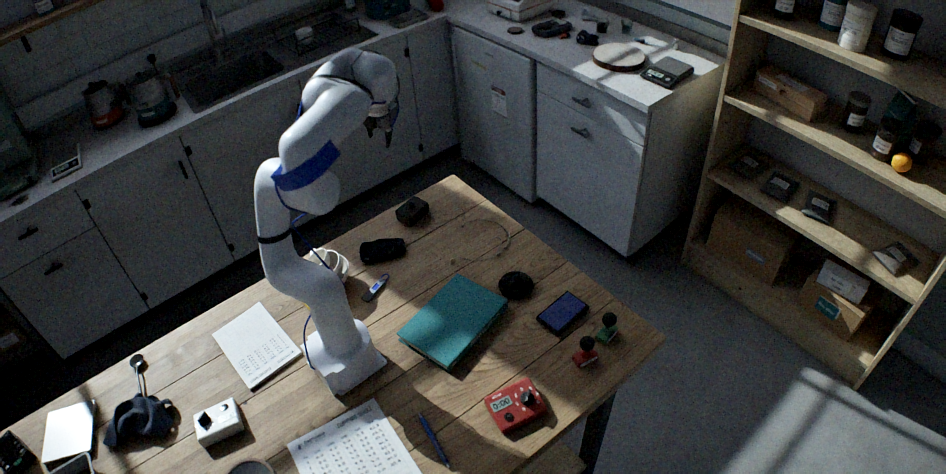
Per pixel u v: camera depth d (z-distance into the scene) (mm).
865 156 1591
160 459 1041
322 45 2532
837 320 1935
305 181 884
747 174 2096
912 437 1737
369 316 1302
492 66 2588
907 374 1937
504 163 2915
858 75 1707
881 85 1648
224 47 2536
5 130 1888
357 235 1511
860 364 1865
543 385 1127
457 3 2794
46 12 1873
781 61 1953
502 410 1065
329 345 1110
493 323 1256
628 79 2068
